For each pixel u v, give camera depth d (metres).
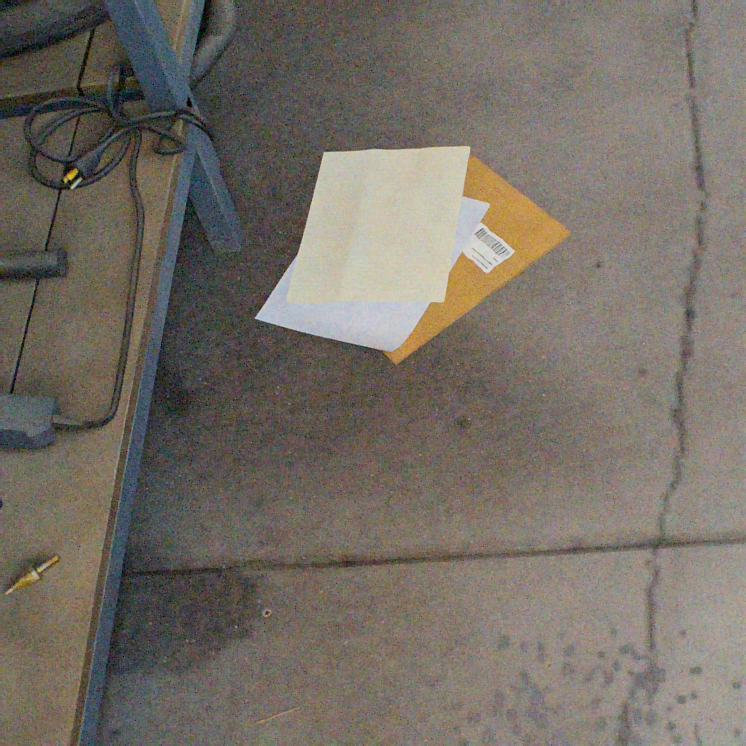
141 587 1.958
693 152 2.180
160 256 1.916
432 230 2.189
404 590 1.878
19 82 2.230
